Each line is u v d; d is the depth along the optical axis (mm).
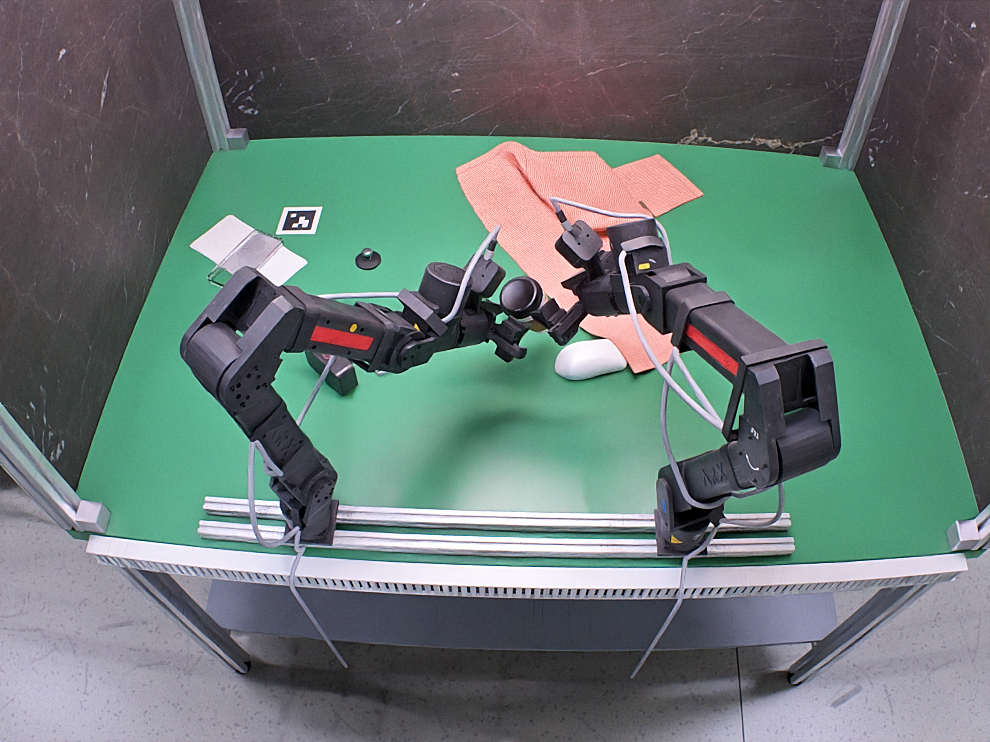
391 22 1364
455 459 1104
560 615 1567
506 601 1587
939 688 1627
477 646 1525
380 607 1576
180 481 1074
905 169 1297
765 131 1530
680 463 895
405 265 1344
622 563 1004
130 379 1189
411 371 1200
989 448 1015
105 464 1088
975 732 1541
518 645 1527
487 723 1640
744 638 1524
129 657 1698
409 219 1419
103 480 1070
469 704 1668
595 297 956
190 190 1468
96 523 989
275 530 1008
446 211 1432
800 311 1283
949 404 1151
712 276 1332
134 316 1258
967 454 1082
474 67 1446
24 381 917
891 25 1241
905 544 1005
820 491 1065
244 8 1326
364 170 1513
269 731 1610
